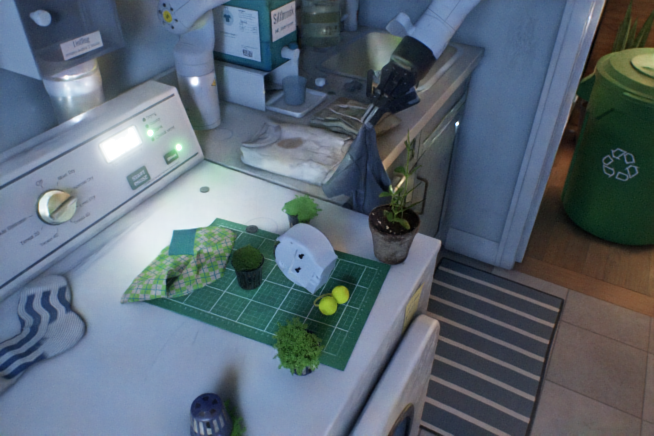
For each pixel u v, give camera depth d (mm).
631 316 2055
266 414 709
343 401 726
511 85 1848
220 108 1433
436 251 983
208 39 1231
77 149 959
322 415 708
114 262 944
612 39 2958
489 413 1715
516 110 1886
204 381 749
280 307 858
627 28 2673
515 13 1718
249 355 785
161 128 1113
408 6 1881
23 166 884
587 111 2331
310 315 845
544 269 2262
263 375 758
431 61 957
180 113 1154
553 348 1930
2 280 862
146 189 1088
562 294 2146
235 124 1361
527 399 1757
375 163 1042
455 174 2153
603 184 2292
